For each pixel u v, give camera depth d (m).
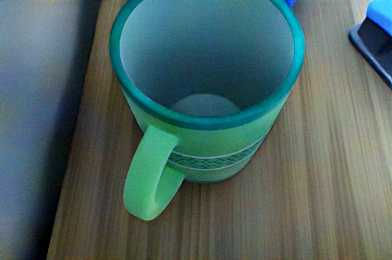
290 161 0.244
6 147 0.200
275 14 0.167
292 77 0.144
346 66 0.280
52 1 0.254
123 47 0.160
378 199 0.233
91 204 0.230
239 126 0.142
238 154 0.180
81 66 0.317
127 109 0.261
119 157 0.244
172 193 0.200
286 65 0.163
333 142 0.251
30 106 0.227
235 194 0.234
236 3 0.181
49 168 0.257
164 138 0.148
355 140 0.252
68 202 0.230
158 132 0.149
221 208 0.230
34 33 0.229
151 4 0.172
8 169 0.203
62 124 0.278
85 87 0.269
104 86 0.270
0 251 0.197
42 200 0.248
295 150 0.248
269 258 0.216
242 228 0.224
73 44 0.296
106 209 0.229
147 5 0.170
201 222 0.225
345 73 0.277
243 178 0.239
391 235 0.223
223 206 0.230
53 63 0.259
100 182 0.236
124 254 0.216
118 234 0.222
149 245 0.219
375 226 0.226
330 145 0.250
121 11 0.159
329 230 0.224
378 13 0.253
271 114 0.150
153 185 0.150
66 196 0.232
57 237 0.220
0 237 0.197
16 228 0.214
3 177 0.198
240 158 0.191
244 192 0.234
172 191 0.200
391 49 0.277
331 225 0.226
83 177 0.238
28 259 0.230
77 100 0.310
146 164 0.147
